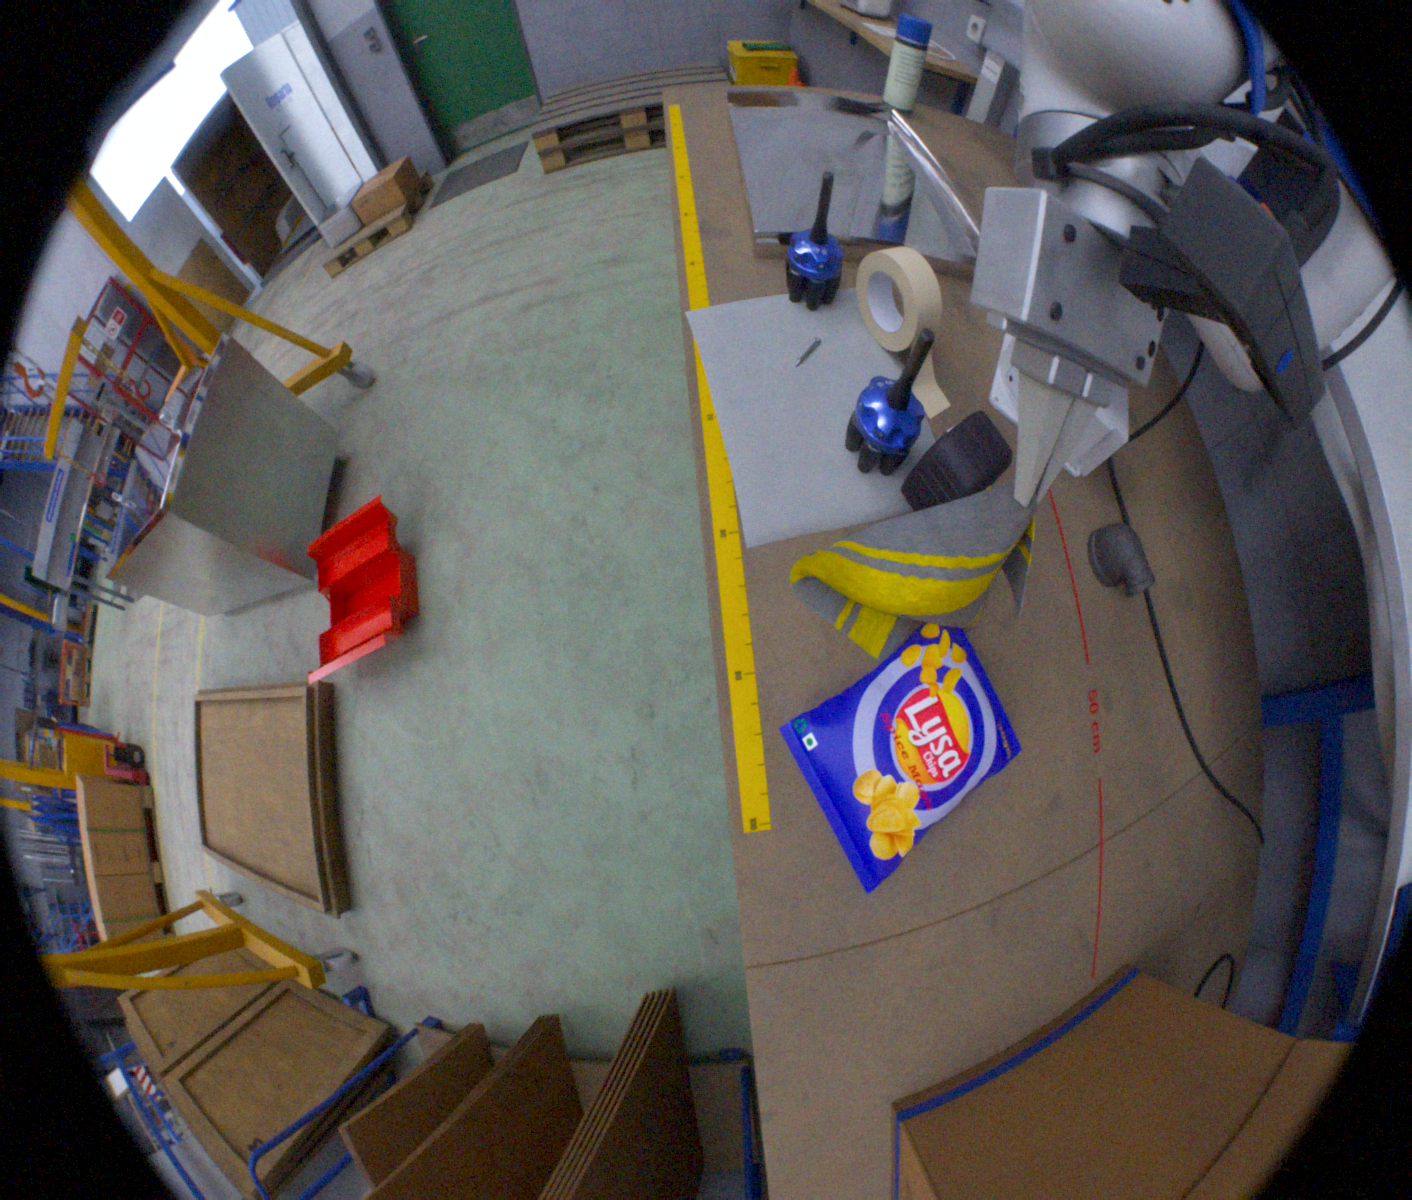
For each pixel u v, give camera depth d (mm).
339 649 1138
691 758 1170
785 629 324
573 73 1653
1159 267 67
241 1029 498
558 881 1102
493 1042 972
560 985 1030
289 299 1865
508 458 1380
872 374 369
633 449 1365
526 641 1248
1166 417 368
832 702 286
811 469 349
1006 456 261
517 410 1421
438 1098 626
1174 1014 136
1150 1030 143
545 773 1168
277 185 1790
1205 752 277
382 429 1452
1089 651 311
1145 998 179
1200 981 205
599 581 1278
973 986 257
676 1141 683
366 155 1872
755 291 395
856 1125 232
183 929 887
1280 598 260
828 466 349
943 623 268
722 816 1136
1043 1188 84
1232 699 285
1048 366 122
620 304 1510
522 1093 673
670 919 1077
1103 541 306
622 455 1362
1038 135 77
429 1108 581
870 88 1082
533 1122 655
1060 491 343
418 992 1000
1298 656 221
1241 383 123
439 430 1426
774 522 340
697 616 1249
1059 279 96
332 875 992
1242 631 301
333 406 1517
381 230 1858
